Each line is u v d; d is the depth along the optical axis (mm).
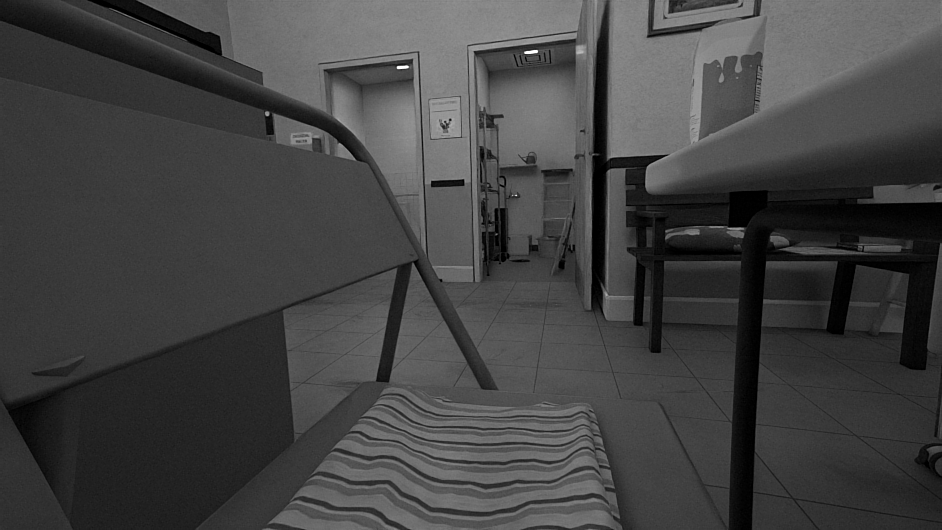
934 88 125
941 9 1749
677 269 2111
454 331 515
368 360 1721
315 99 3632
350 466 293
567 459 297
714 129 423
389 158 6197
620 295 2197
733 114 413
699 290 2099
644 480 310
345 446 311
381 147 6204
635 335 1952
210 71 305
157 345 183
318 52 3566
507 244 4880
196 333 201
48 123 191
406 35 3360
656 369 1543
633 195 2035
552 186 5675
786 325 2015
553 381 1464
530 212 5796
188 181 243
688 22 1949
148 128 237
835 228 307
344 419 418
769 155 214
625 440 362
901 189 1852
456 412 401
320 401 1356
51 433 154
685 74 1986
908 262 1520
